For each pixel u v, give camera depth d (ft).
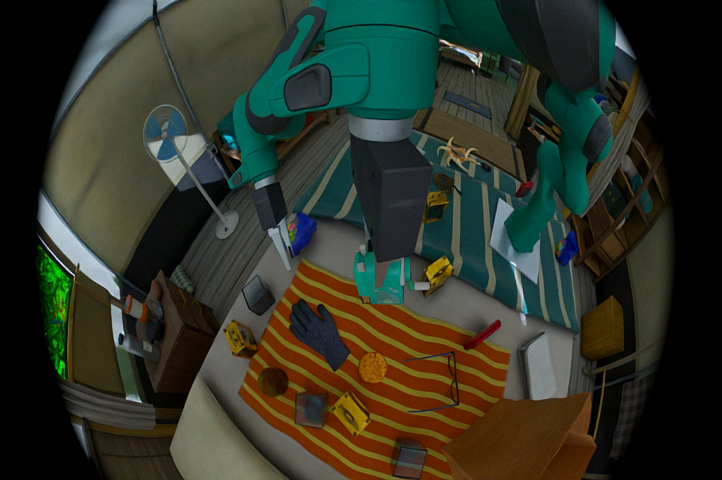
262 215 1.212
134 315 1.618
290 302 2.021
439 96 8.280
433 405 1.442
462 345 1.666
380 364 1.637
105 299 1.308
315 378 1.651
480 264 1.988
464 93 8.769
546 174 1.315
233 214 5.179
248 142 1.122
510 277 1.891
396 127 0.414
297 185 5.544
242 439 1.174
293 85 0.299
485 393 1.396
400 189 0.387
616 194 1.556
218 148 4.559
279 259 2.290
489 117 7.353
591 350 1.897
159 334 1.720
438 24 0.257
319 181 2.832
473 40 0.282
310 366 1.706
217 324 3.442
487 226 2.277
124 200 2.241
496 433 0.888
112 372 0.766
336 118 7.323
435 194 2.160
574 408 0.389
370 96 0.327
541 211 1.510
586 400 0.327
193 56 2.599
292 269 2.217
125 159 1.961
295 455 1.285
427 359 1.655
